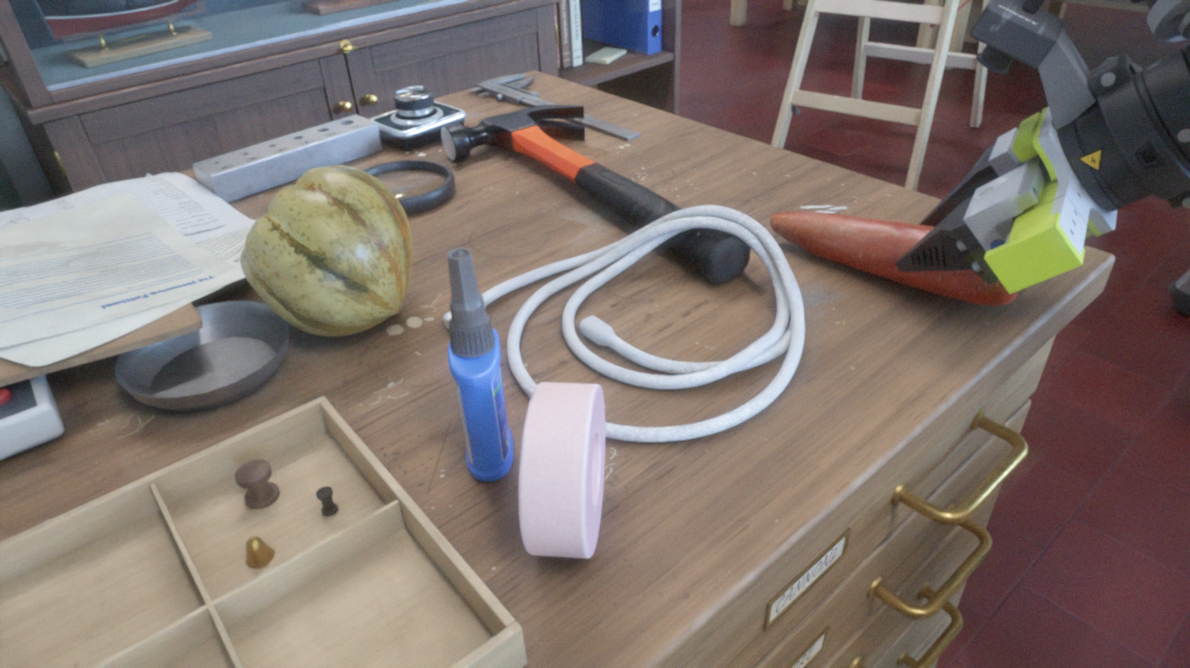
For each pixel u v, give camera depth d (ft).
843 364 1.376
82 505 1.074
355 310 1.385
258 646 0.948
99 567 1.058
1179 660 3.728
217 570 1.046
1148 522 4.411
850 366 1.370
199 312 1.504
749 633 1.229
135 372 1.395
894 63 11.606
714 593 0.998
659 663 0.933
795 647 1.420
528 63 6.227
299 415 1.224
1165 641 3.811
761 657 1.316
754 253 1.713
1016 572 4.174
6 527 1.143
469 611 0.976
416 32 5.429
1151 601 3.996
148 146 4.661
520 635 0.892
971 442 1.653
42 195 5.521
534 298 1.555
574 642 0.949
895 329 1.456
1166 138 1.151
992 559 4.250
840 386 1.327
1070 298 1.531
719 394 1.323
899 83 10.847
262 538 1.088
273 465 1.208
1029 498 4.593
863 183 1.983
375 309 1.419
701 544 1.063
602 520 1.106
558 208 1.939
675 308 1.546
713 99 10.627
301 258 1.329
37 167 5.434
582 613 0.982
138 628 0.977
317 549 1.008
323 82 5.187
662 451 1.215
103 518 1.090
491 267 1.711
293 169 2.133
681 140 2.275
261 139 5.084
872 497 1.212
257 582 0.968
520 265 1.713
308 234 1.327
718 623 1.004
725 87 11.023
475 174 2.135
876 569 1.566
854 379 1.340
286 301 1.365
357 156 2.253
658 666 0.933
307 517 1.117
